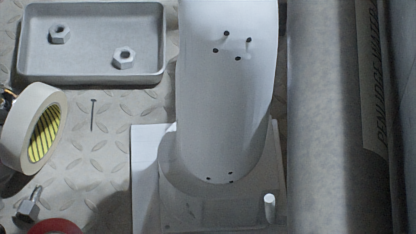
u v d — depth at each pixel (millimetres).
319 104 718
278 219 748
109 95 1247
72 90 1251
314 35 759
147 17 1318
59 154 1194
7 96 1211
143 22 1315
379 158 699
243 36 713
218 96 767
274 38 736
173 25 1318
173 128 1117
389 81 779
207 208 1080
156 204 1143
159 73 1230
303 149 705
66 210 1148
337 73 730
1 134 1099
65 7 1304
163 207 1136
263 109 801
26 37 1286
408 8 712
